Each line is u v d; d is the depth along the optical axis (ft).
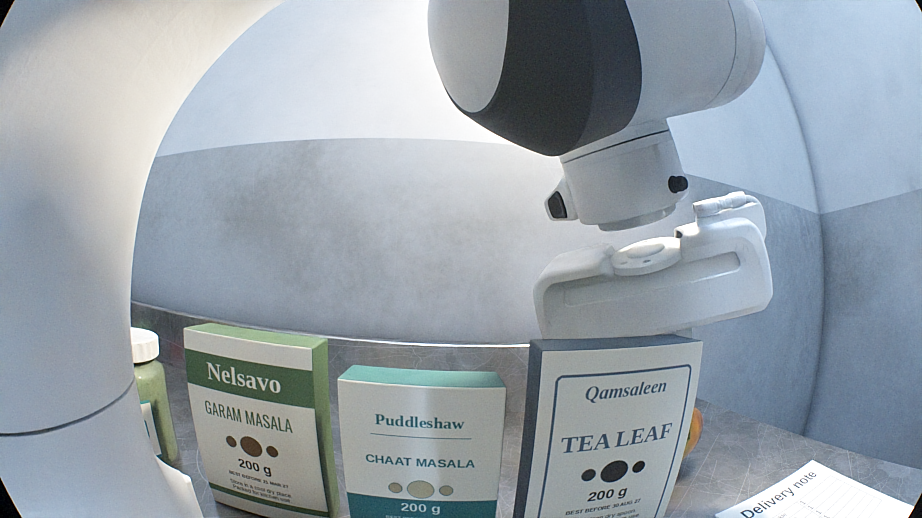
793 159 1.867
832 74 1.277
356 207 1.495
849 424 1.029
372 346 1.346
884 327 0.900
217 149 1.458
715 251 0.582
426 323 1.469
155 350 0.552
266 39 1.554
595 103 0.258
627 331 0.744
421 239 1.505
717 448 0.745
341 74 1.563
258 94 1.514
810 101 1.719
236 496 0.461
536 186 1.577
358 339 1.348
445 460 0.498
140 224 1.361
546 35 0.219
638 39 0.224
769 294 0.525
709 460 0.689
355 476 0.483
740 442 0.725
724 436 0.809
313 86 1.544
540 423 0.496
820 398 1.538
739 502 0.430
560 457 0.487
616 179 0.586
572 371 0.504
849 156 1.341
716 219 0.598
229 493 0.459
